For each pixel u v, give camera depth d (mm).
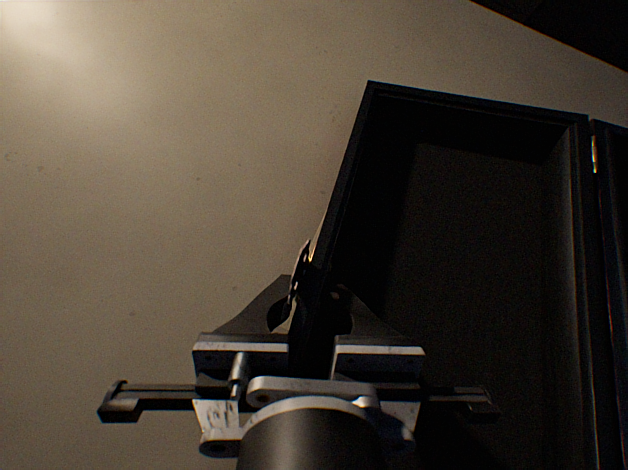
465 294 203
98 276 194
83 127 227
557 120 221
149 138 233
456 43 338
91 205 209
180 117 245
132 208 213
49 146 218
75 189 210
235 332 128
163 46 266
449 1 363
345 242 223
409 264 213
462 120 242
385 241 222
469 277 207
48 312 183
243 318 149
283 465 82
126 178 219
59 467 160
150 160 227
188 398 117
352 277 212
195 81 259
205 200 224
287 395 106
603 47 1729
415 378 128
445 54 329
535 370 182
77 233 201
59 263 193
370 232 225
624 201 273
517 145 249
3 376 169
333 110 275
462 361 186
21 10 253
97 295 190
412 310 200
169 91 251
